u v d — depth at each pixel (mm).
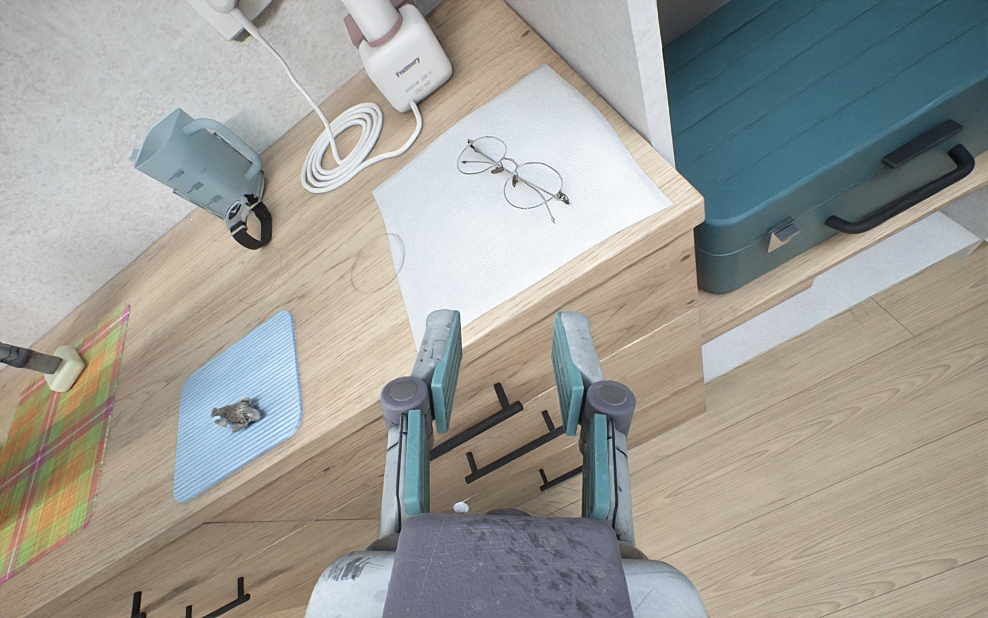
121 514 453
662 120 322
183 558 530
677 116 608
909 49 497
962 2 491
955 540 789
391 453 119
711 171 550
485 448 610
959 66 465
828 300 956
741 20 624
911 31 504
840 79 520
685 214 301
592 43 330
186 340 534
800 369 1003
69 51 494
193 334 532
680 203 300
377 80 462
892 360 933
